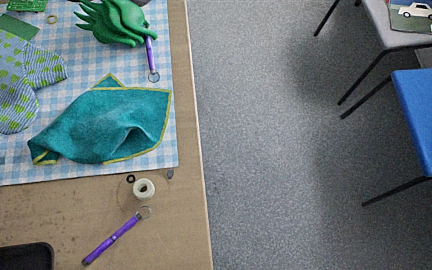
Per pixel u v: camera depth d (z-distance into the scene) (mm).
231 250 1407
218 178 1527
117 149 511
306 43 1817
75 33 600
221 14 1893
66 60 578
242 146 1587
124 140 517
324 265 1386
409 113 1158
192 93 558
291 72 1746
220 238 1426
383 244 1418
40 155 502
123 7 550
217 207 1476
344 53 1793
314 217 1461
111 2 545
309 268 1381
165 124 529
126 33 560
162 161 508
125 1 554
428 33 1288
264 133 1613
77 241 467
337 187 1512
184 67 577
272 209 1473
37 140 499
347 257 1398
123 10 549
